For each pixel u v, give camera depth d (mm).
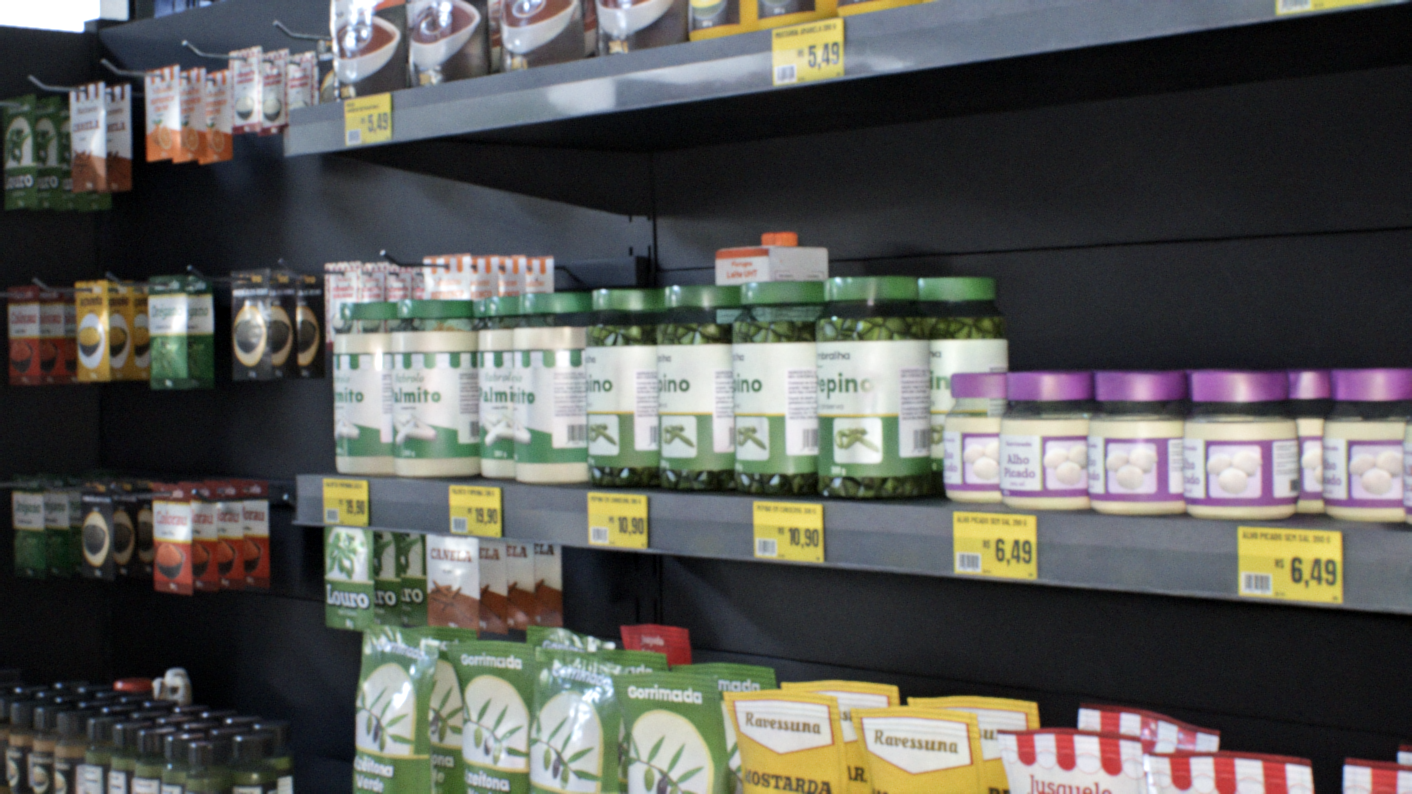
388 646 2034
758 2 1599
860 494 1548
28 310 2926
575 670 1841
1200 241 1798
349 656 2702
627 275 2280
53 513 2957
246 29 2833
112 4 9229
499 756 1911
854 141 2072
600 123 1972
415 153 2089
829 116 1946
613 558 2339
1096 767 1422
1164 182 1822
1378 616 1691
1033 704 1532
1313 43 1526
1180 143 1809
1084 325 1885
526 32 1797
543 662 1867
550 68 1745
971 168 1970
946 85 1732
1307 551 1262
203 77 2657
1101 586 1364
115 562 2842
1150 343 1836
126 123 2791
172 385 2661
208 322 2660
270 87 2548
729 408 1672
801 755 1608
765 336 1609
